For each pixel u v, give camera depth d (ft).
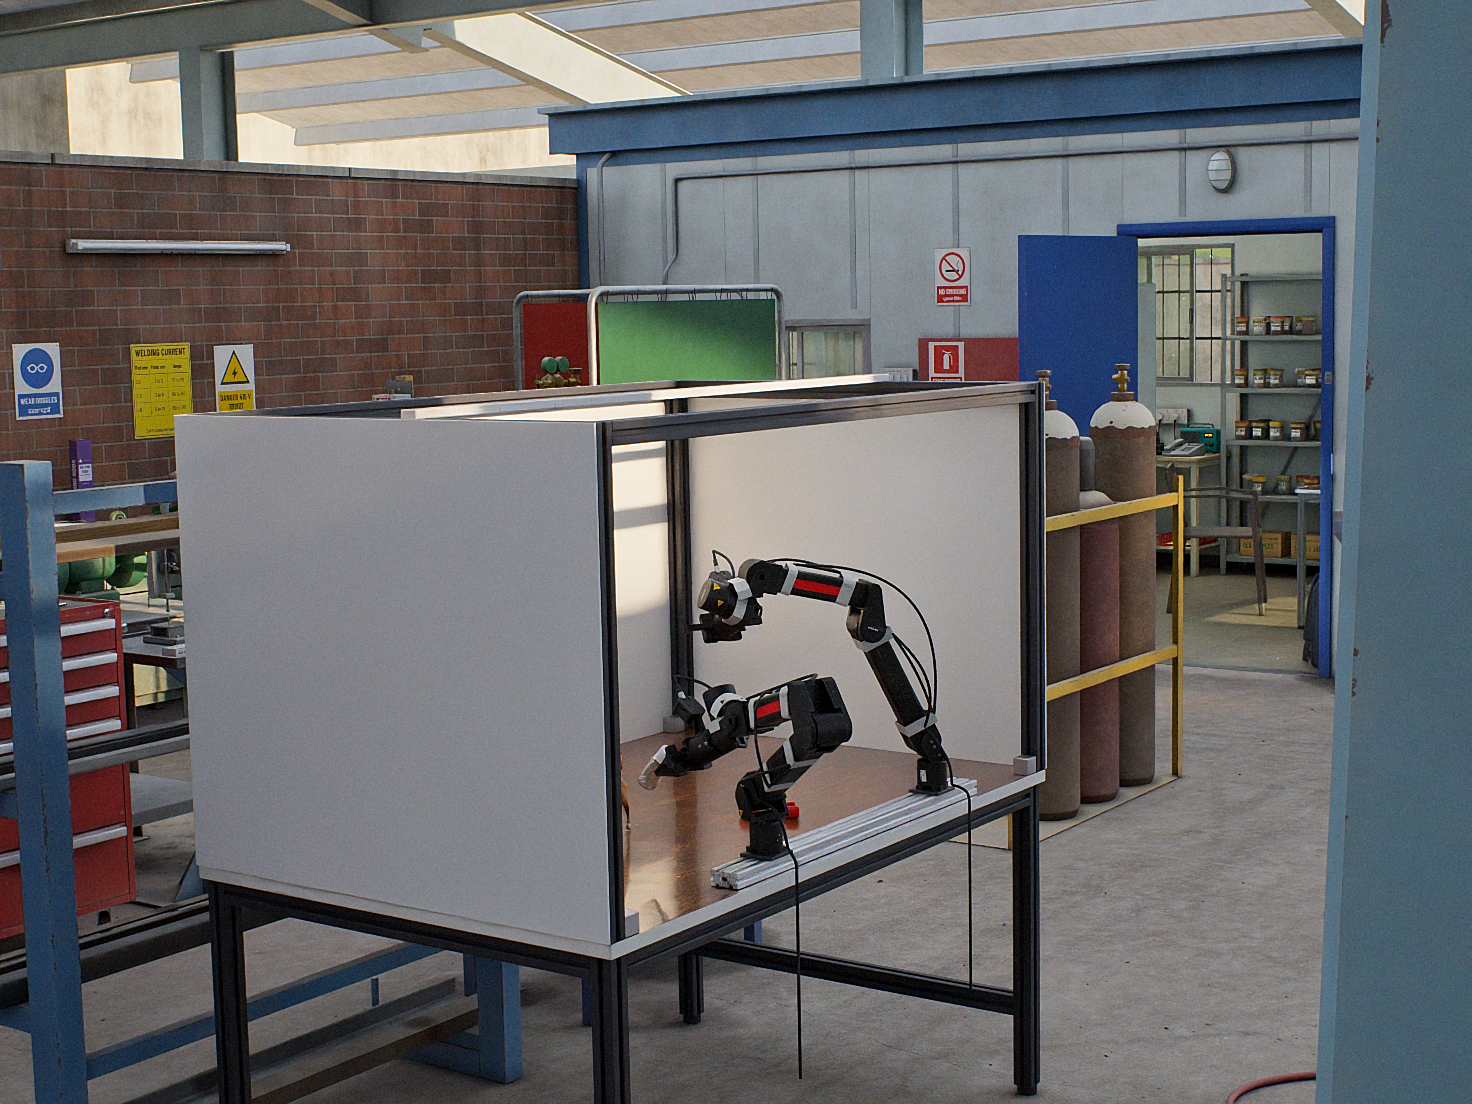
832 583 14.142
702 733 13.302
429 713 12.122
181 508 13.133
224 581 12.979
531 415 15.785
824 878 13.337
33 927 12.914
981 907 20.700
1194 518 44.100
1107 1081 16.045
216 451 12.901
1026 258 31.280
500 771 11.861
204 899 15.352
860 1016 17.628
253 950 19.782
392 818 12.376
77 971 12.987
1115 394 25.287
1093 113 33.499
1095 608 24.461
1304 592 37.131
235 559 12.904
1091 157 33.830
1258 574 38.754
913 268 35.873
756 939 19.351
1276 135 32.082
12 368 30.066
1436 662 1.560
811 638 16.671
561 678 11.541
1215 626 37.688
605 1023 11.687
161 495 13.439
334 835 12.664
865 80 35.419
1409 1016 1.599
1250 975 18.455
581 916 11.635
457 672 11.968
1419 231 1.535
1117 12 60.939
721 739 13.172
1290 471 44.529
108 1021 17.861
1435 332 1.536
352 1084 16.308
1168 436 46.002
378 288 35.766
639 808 14.673
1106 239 32.850
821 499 16.486
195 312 32.660
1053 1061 16.491
